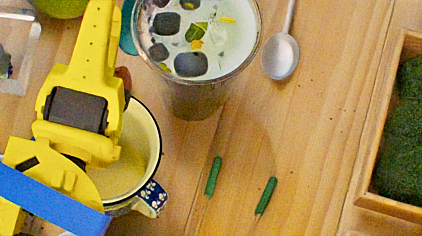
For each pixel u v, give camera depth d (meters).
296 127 0.834
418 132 0.818
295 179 0.820
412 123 0.821
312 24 0.865
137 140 0.771
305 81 0.848
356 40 0.862
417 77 0.824
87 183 0.539
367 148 0.820
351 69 0.853
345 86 0.848
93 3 0.519
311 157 0.826
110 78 0.542
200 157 0.822
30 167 0.543
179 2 0.711
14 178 0.534
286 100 0.841
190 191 0.812
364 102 0.844
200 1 0.712
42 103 0.535
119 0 0.864
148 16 0.706
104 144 0.534
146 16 0.706
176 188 0.813
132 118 0.734
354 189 0.819
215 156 0.823
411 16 0.872
